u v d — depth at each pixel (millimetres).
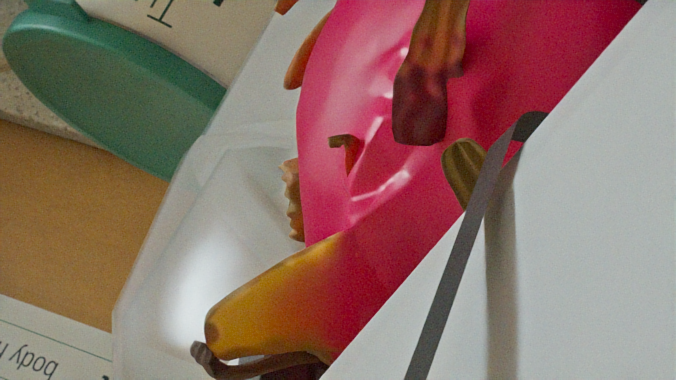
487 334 85
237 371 158
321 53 166
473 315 88
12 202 729
